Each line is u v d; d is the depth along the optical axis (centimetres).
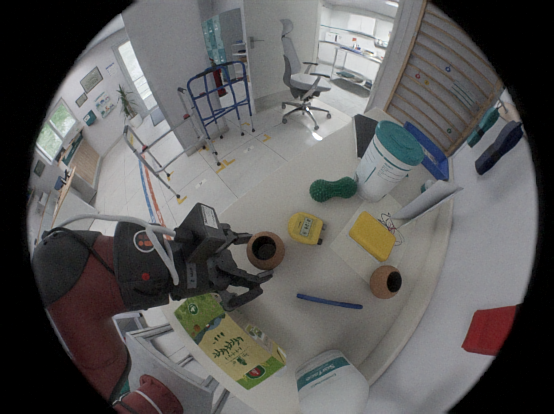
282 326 23.5
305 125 169.1
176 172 140.1
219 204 124.1
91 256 5.3
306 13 69.9
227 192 128.9
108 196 130.3
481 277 8.4
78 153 84.0
